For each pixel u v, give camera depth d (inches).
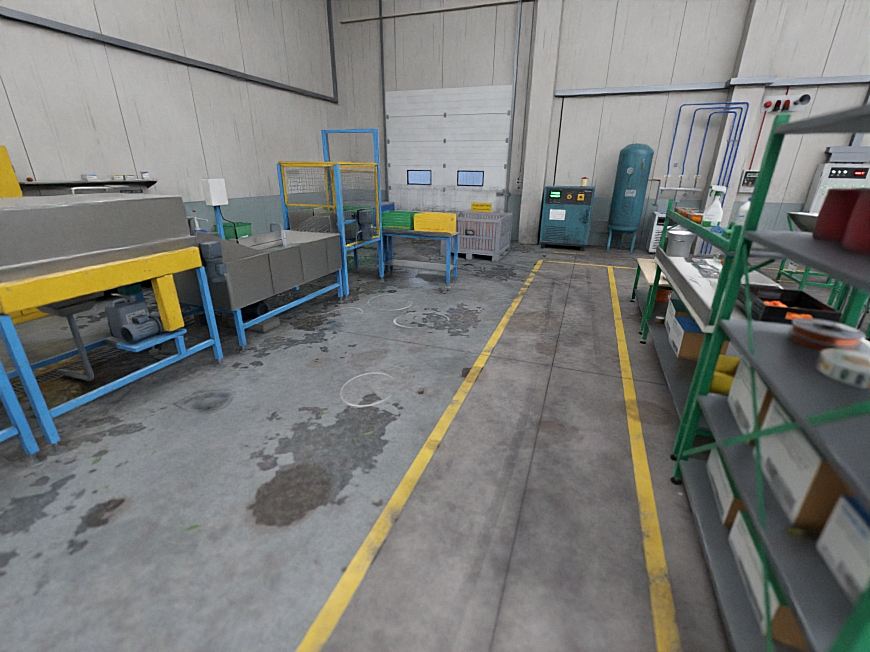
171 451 92.94
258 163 293.95
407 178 386.69
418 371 130.78
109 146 202.85
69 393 115.88
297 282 162.98
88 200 95.95
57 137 182.90
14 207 81.02
